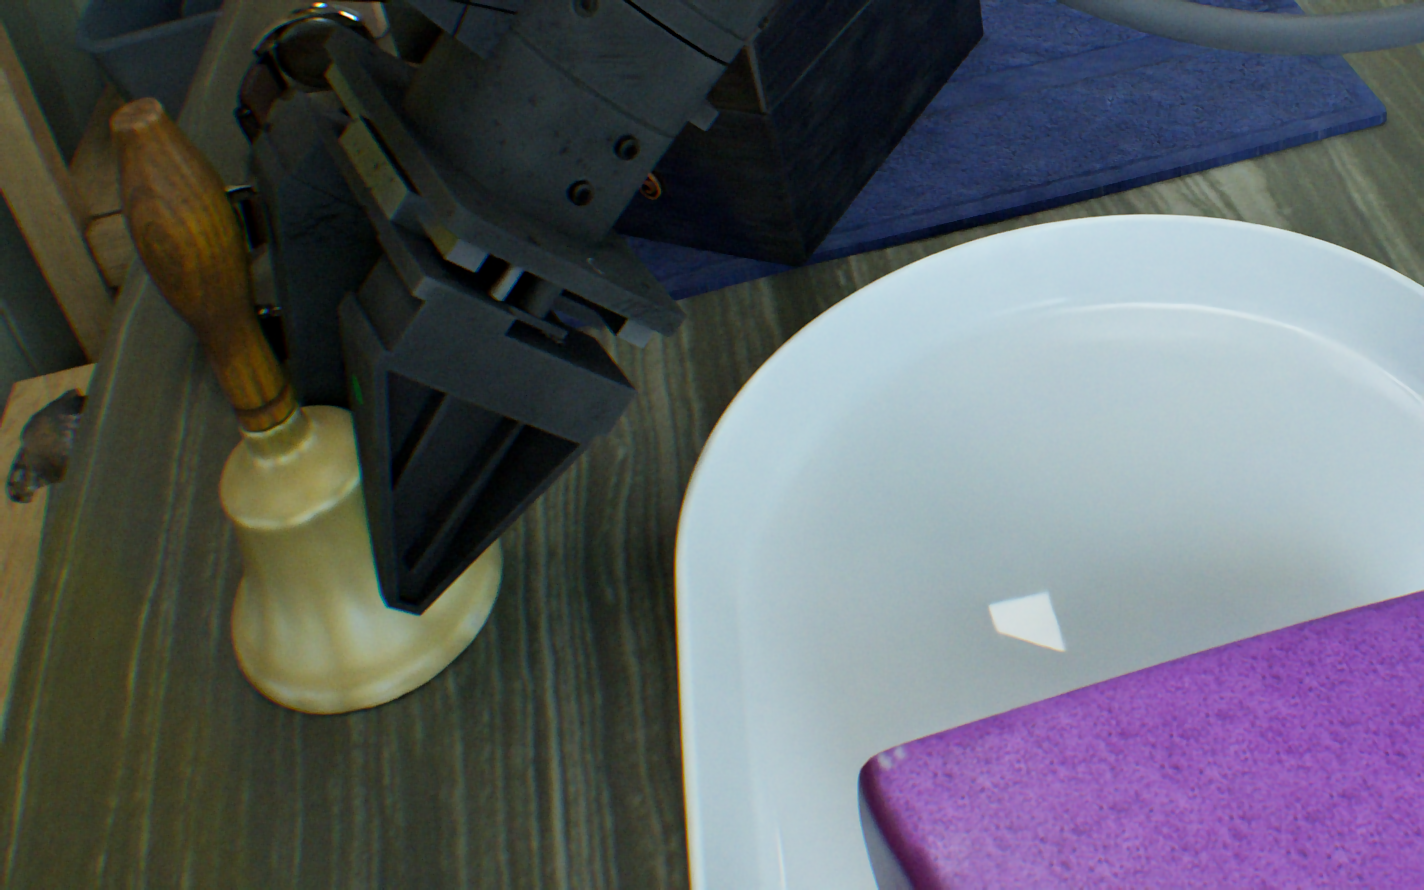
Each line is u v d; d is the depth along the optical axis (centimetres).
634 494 44.8
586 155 36.7
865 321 46.9
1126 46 61.6
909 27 56.5
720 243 52.3
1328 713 31.4
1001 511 43.2
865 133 54.6
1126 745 30.6
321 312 39.8
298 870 34.8
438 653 39.6
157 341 50.6
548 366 36.1
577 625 41.1
